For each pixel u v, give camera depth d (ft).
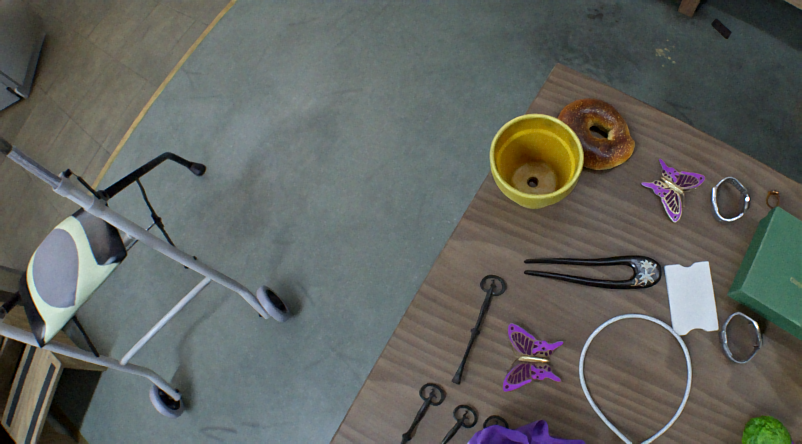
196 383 3.948
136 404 3.832
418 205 4.569
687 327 1.774
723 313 1.804
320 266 4.364
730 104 4.968
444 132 4.823
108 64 5.250
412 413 1.679
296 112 4.912
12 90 4.857
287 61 5.141
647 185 1.962
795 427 1.642
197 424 3.814
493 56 5.132
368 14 5.350
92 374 3.898
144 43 5.332
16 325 3.187
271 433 3.831
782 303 1.652
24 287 2.387
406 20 5.309
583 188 1.974
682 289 1.823
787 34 5.337
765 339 1.766
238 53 5.203
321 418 3.900
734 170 2.007
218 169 4.693
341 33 5.261
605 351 1.760
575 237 1.906
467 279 1.850
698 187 1.979
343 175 4.668
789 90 5.052
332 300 4.260
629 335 1.780
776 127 4.886
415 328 1.785
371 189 4.620
